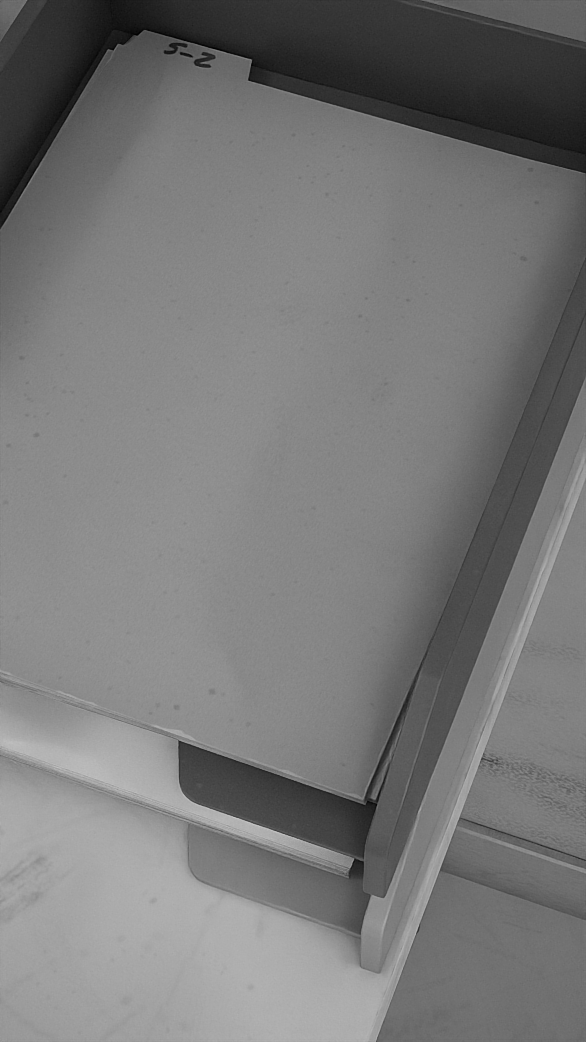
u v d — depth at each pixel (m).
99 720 0.792
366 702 0.727
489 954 1.538
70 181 0.864
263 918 0.764
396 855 0.692
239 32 0.897
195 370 0.809
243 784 0.718
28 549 0.764
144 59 0.903
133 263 0.839
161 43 0.908
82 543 0.765
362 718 0.723
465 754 0.800
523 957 1.536
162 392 0.803
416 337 0.817
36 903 0.768
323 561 0.759
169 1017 0.743
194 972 0.752
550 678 1.313
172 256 0.841
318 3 0.866
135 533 0.767
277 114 0.884
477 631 0.723
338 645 0.740
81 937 0.760
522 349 0.813
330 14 0.869
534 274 0.834
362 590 0.752
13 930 0.762
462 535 0.765
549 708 1.343
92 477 0.781
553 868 1.501
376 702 0.727
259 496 0.776
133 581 0.756
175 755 0.783
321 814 0.712
